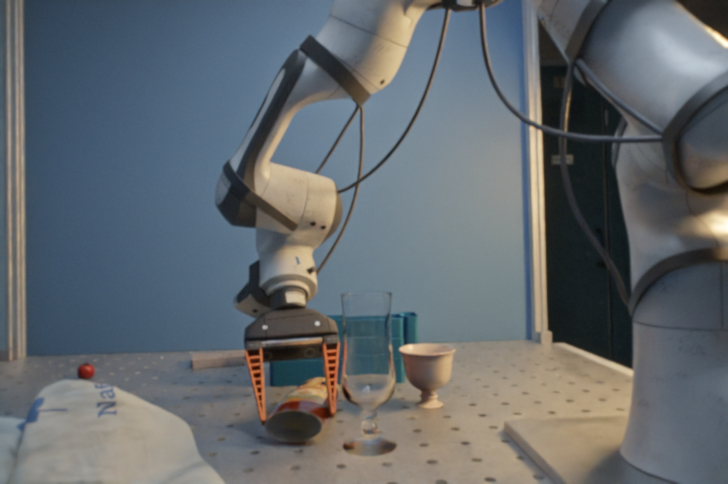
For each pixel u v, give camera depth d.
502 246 1.353
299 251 0.788
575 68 0.551
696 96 0.433
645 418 0.525
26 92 1.291
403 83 1.347
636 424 0.537
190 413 0.784
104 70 1.303
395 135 1.343
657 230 0.533
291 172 0.751
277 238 0.800
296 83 0.671
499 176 1.356
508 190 1.357
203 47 1.319
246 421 0.741
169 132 1.309
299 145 1.328
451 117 1.353
